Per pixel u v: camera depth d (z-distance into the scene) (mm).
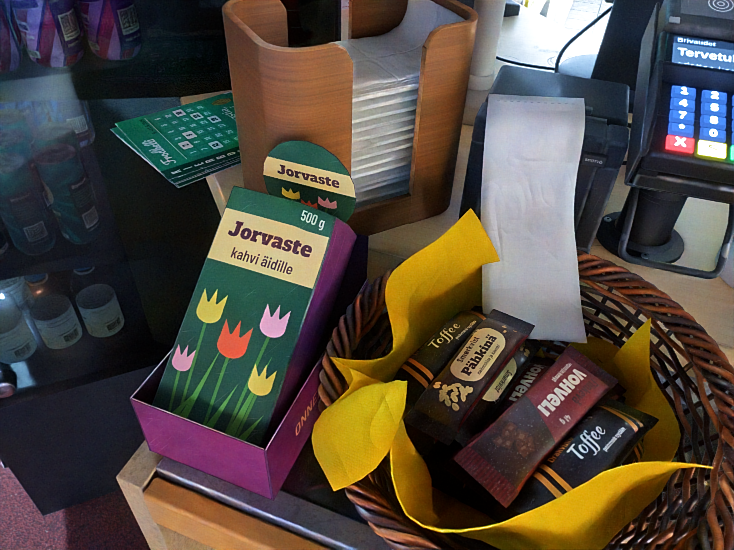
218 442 400
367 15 565
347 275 516
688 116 430
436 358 427
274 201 435
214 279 431
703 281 531
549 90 537
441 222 586
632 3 748
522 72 566
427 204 577
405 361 439
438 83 493
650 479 348
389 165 545
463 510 412
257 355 411
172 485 439
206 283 432
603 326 483
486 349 411
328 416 343
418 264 453
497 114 488
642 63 501
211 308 426
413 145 529
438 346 436
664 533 349
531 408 375
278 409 411
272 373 407
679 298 513
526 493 347
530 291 471
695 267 545
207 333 422
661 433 408
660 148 421
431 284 470
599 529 334
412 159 538
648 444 411
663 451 400
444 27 463
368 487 330
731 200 436
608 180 490
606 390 399
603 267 476
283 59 422
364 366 394
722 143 419
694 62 456
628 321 471
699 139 423
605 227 578
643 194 525
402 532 310
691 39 469
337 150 484
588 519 319
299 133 460
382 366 424
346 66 441
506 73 563
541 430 365
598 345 482
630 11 752
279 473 422
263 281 422
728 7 476
